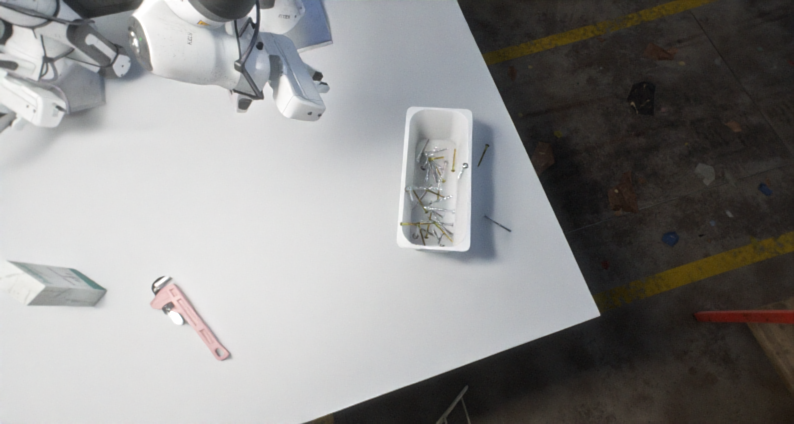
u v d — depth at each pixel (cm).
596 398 153.0
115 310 91.2
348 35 116.3
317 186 100.8
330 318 90.2
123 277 93.6
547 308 90.6
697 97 196.4
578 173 183.7
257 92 64.0
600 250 171.8
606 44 207.4
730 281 167.3
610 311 163.5
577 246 172.5
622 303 164.5
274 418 83.7
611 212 177.4
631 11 214.2
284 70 66.9
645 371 156.1
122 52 102.2
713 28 209.8
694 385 154.5
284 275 93.5
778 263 169.7
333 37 116.1
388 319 90.1
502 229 96.8
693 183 181.7
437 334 89.0
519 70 202.5
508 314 90.3
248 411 84.1
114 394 85.6
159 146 104.8
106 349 88.5
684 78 200.1
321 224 97.5
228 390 85.5
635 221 176.0
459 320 89.9
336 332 89.2
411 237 96.0
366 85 110.6
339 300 91.5
